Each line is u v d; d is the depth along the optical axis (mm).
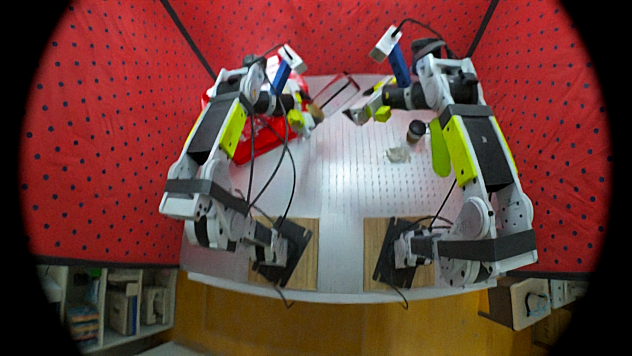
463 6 472
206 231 243
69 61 238
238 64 825
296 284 566
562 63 251
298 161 740
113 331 764
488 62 548
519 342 788
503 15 400
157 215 566
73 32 226
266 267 588
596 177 201
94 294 674
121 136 427
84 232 300
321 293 558
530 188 412
